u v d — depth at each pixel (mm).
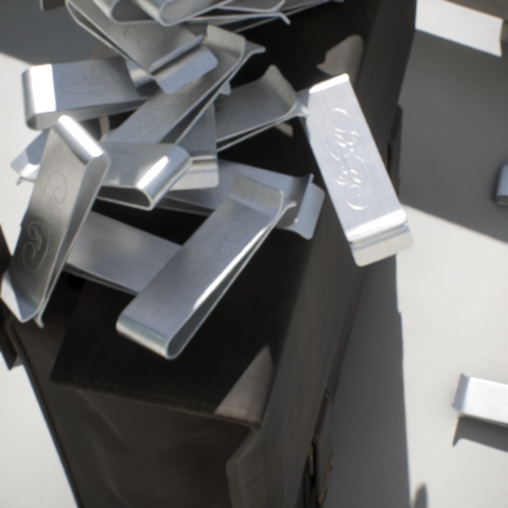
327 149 366
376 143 468
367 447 530
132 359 340
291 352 358
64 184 331
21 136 625
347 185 360
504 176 590
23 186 609
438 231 584
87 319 347
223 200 358
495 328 557
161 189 325
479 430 532
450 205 591
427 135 613
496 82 628
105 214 365
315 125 369
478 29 646
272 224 344
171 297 333
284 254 355
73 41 656
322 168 364
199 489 410
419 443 530
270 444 361
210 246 342
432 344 554
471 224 585
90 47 653
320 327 409
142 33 354
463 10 654
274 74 369
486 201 592
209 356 339
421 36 646
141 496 421
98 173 331
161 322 328
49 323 356
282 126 378
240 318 345
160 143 348
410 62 637
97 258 349
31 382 386
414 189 597
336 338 453
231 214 348
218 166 364
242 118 363
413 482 521
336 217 399
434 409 538
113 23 360
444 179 599
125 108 362
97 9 365
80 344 343
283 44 395
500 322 558
